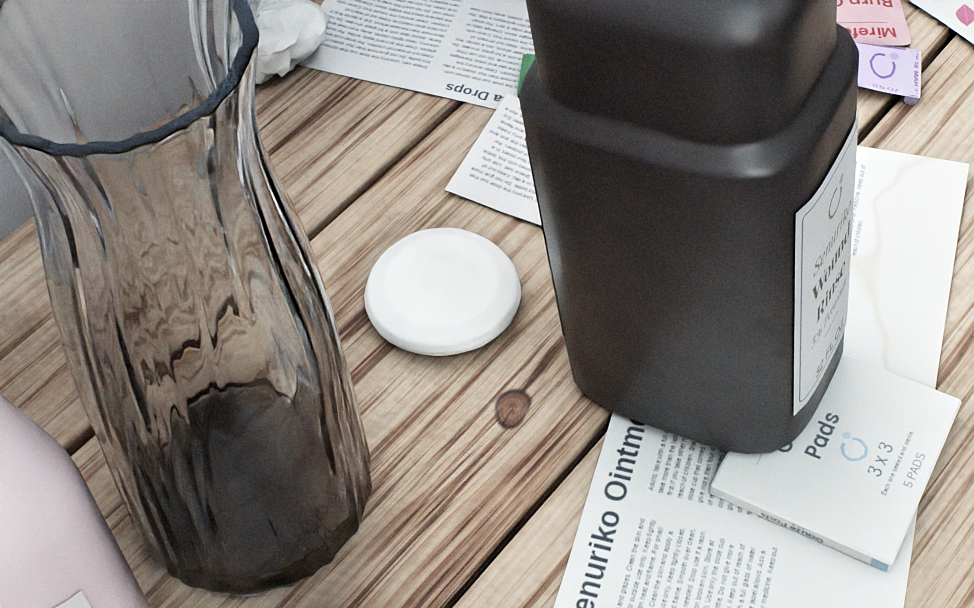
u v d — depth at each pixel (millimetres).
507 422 495
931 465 469
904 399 484
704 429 469
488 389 504
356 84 598
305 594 459
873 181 550
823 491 465
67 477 355
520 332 518
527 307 525
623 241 413
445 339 503
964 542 461
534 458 486
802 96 372
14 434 335
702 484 476
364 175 567
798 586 453
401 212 555
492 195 556
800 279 408
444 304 510
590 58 369
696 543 463
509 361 510
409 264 522
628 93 372
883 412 482
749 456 474
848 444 475
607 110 381
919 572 455
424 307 510
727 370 438
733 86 354
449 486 481
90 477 489
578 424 494
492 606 454
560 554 464
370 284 520
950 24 601
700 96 360
